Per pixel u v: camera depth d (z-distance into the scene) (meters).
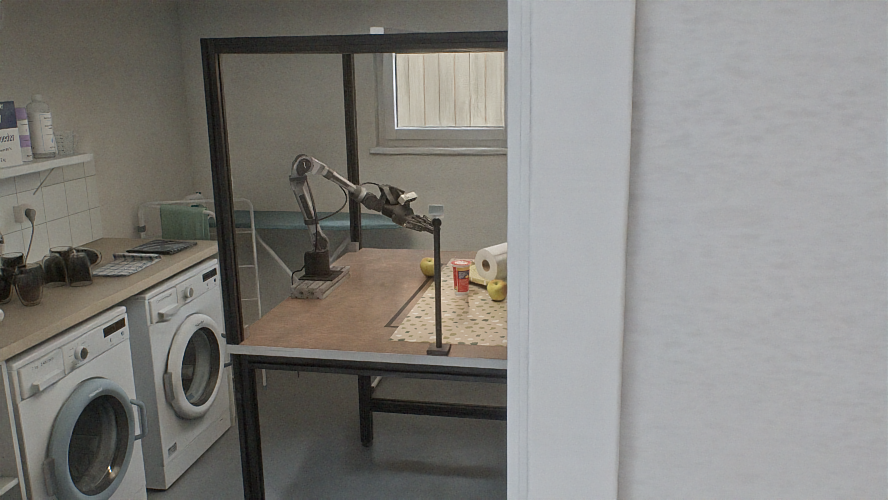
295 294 2.802
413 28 4.233
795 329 0.426
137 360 3.204
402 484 3.364
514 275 0.494
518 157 0.476
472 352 2.262
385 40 2.070
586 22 0.396
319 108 4.434
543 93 0.408
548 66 0.405
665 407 0.450
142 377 3.218
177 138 4.491
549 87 0.407
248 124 4.536
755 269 0.422
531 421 0.452
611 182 0.412
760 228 0.417
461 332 2.425
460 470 3.469
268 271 4.728
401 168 4.425
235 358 2.379
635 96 0.413
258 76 4.458
